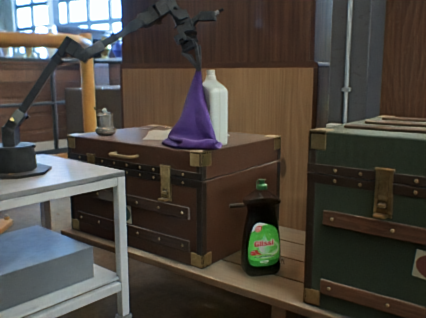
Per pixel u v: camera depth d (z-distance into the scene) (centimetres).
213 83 150.7
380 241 108.9
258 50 220.0
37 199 128.7
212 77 153.1
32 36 253.4
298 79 210.0
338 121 185.5
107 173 145.4
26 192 126.0
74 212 179.2
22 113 142.4
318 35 205.2
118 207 149.7
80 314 176.3
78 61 496.3
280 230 180.3
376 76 183.1
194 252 145.4
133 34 266.4
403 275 106.8
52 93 477.5
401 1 183.7
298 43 207.6
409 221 104.4
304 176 214.8
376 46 179.7
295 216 220.5
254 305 183.1
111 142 161.2
